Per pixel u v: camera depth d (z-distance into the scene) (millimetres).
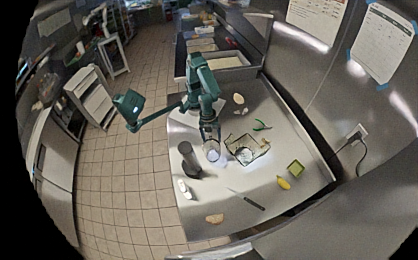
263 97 1057
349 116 522
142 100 364
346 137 544
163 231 804
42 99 554
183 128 807
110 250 387
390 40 262
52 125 614
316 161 687
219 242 815
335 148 617
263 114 937
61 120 855
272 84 1163
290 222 400
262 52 1144
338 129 594
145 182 1133
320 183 597
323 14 524
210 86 518
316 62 670
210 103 505
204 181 599
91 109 1150
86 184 840
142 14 4706
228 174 638
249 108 967
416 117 199
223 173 639
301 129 799
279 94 1091
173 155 676
